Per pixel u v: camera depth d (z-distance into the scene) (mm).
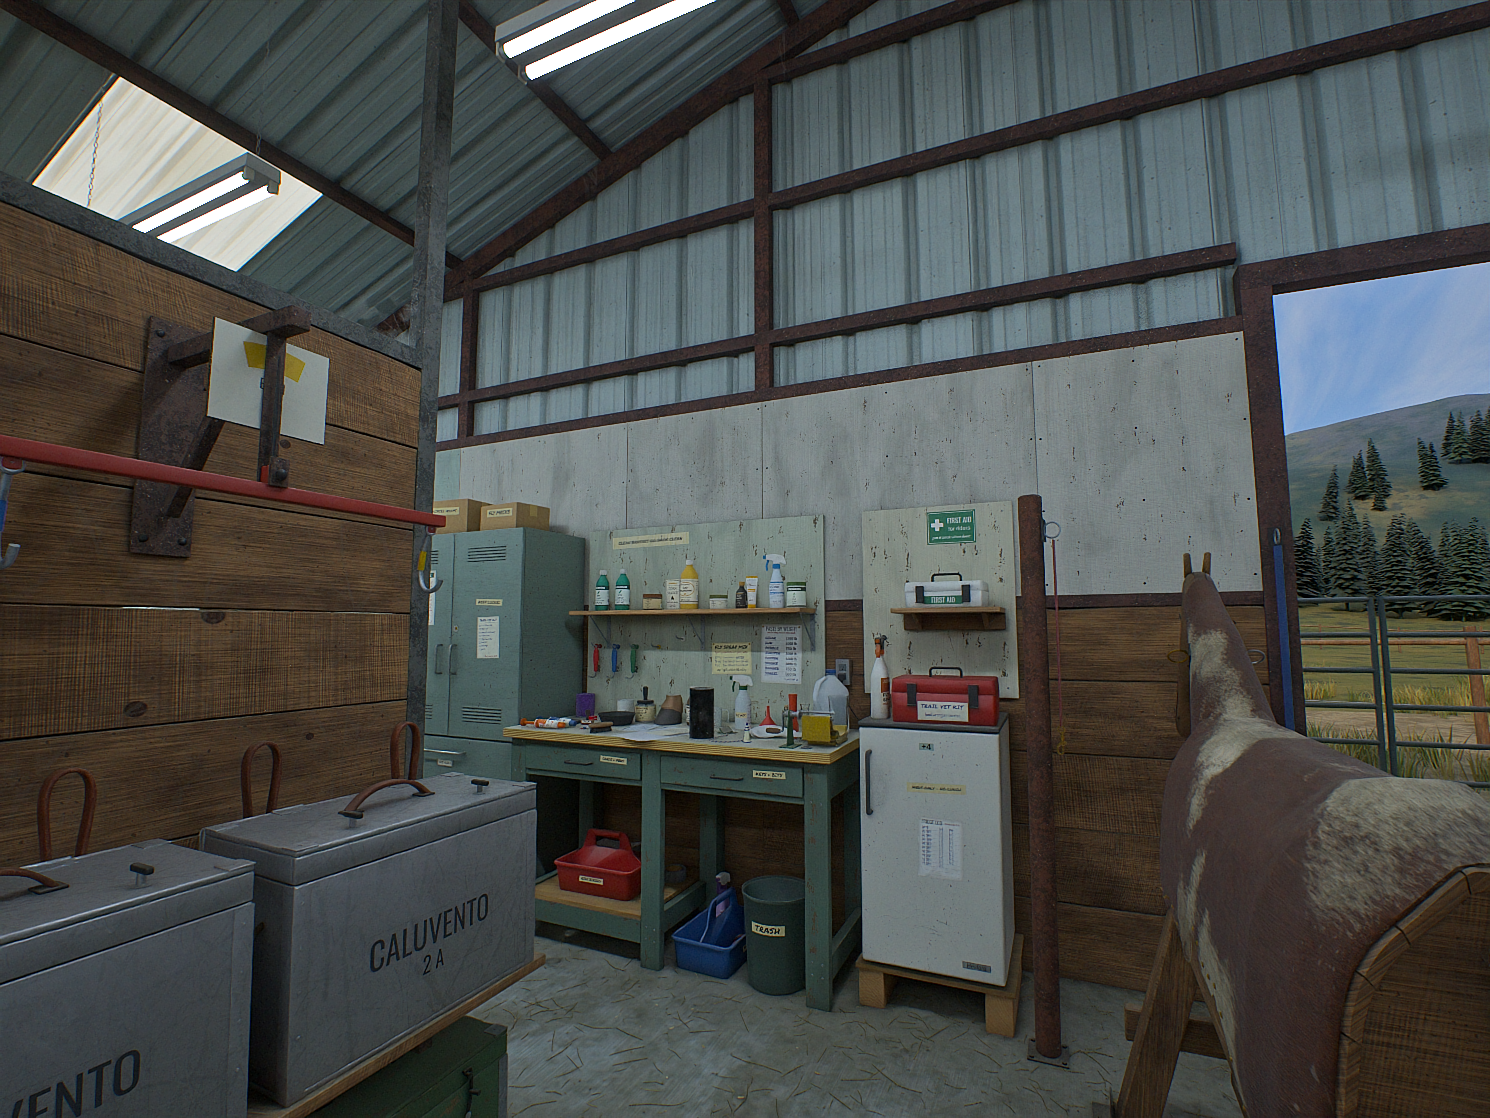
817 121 3404
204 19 2717
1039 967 2128
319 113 3253
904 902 2361
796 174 3429
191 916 962
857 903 2847
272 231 3752
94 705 1195
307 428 1238
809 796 2468
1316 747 1232
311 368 1249
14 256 1117
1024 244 2936
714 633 3317
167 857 1067
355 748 1647
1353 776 992
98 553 1211
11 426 1108
